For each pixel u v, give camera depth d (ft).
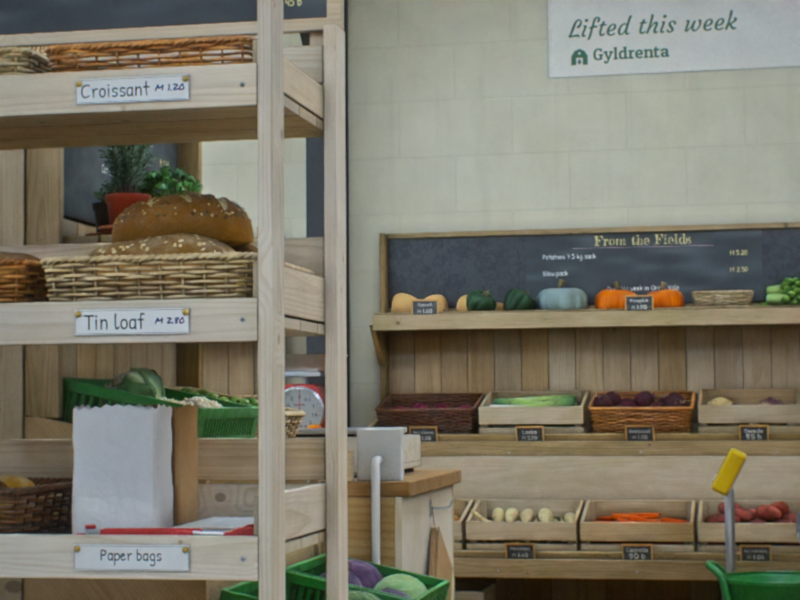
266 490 7.720
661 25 21.756
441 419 20.950
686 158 21.607
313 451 9.160
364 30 22.552
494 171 22.089
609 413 20.525
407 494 13.244
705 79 21.620
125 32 9.497
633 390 21.507
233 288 8.394
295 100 8.541
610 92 21.851
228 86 7.873
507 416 20.737
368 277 22.337
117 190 11.362
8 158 10.811
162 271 8.050
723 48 21.582
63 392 10.761
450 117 22.249
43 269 8.415
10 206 10.788
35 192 10.778
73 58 8.259
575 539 19.427
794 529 18.925
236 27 9.369
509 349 21.853
